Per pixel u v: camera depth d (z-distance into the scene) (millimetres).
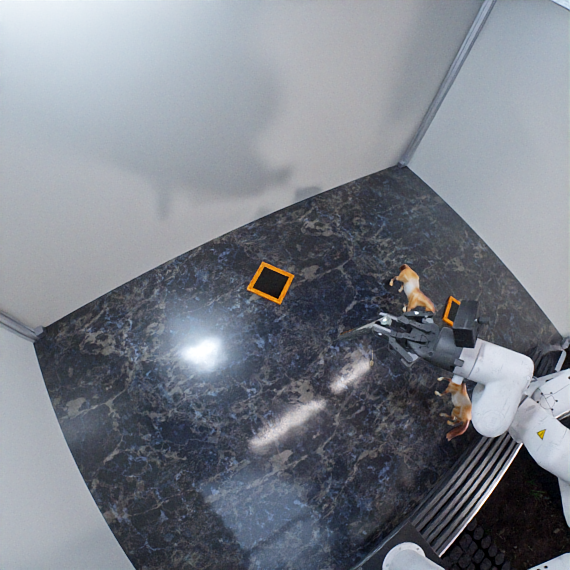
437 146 1167
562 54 566
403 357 469
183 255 919
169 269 887
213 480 627
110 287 806
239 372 774
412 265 1051
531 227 973
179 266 898
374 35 597
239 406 730
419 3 554
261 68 534
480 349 417
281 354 817
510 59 708
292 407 750
